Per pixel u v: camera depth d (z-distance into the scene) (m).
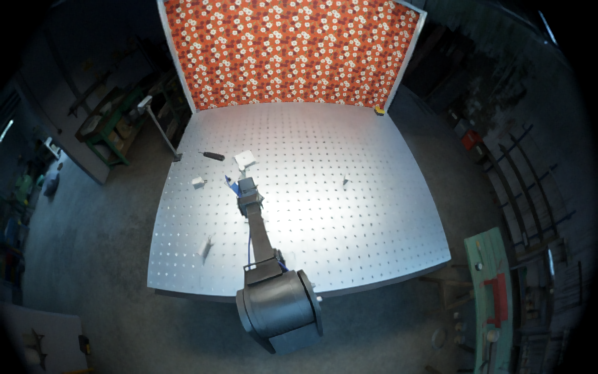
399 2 0.444
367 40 0.762
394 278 0.696
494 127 1.907
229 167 0.933
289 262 0.714
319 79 1.067
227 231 0.772
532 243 1.113
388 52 0.815
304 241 0.767
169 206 0.814
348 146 1.040
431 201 0.893
